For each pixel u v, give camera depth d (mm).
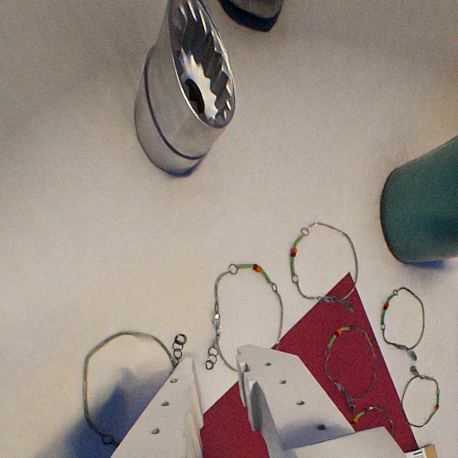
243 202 205
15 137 146
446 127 296
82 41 156
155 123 152
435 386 365
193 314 201
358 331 282
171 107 142
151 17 168
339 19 220
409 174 250
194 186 186
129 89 164
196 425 95
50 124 151
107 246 168
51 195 152
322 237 243
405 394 336
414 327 324
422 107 275
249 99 195
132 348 185
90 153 158
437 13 263
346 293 266
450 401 389
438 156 236
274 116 205
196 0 136
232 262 208
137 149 168
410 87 263
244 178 202
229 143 192
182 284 194
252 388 96
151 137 159
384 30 240
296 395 88
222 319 212
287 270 232
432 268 324
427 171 238
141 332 186
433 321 340
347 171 245
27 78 148
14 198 147
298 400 87
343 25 222
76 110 155
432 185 234
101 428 184
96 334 174
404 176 253
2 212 145
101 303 172
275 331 236
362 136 246
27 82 148
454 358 377
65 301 163
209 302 205
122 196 168
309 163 225
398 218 260
